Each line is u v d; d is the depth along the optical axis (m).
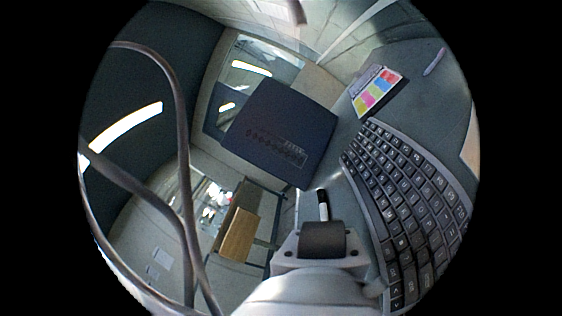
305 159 0.383
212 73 1.489
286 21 0.523
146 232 0.723
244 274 1.114
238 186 1.930
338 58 0.726
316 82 1.432
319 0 0.194
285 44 1.130
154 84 0.724
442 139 0.058
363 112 0.266
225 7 0.428
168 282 0.453
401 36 0.113
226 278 0.957
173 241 0.931
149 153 1.124
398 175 0.113
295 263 0.059
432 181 0.058
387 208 0.113
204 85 1.601
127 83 0.349
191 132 2.122
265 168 0.368
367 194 0.154
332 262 0.053
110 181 0.394
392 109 0.179
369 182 0.161
